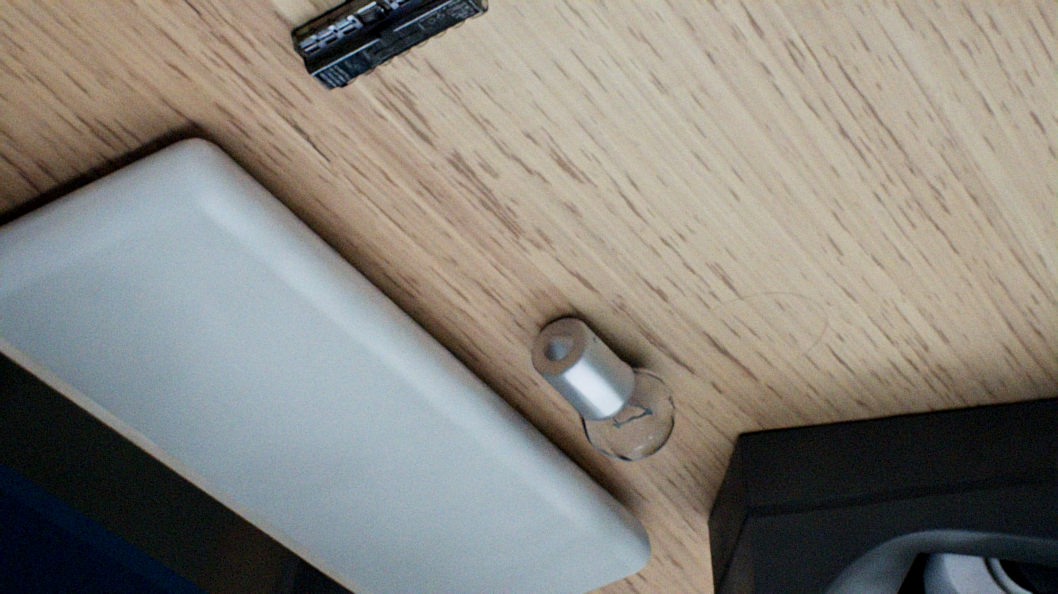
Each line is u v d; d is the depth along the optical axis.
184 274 0.506
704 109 0.522
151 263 0.501
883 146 0.545
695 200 0.549
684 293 0.580
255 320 0.524
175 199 0.487
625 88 0.512
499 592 0.647
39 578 0.425
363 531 0.608
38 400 0.429
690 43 0.503
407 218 0.536
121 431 0.453
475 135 0.516
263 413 0.555
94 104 0.486
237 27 0.475
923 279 0.593
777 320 0.597
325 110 0.501
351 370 0.547
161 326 0.520
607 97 0.513
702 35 0.502
